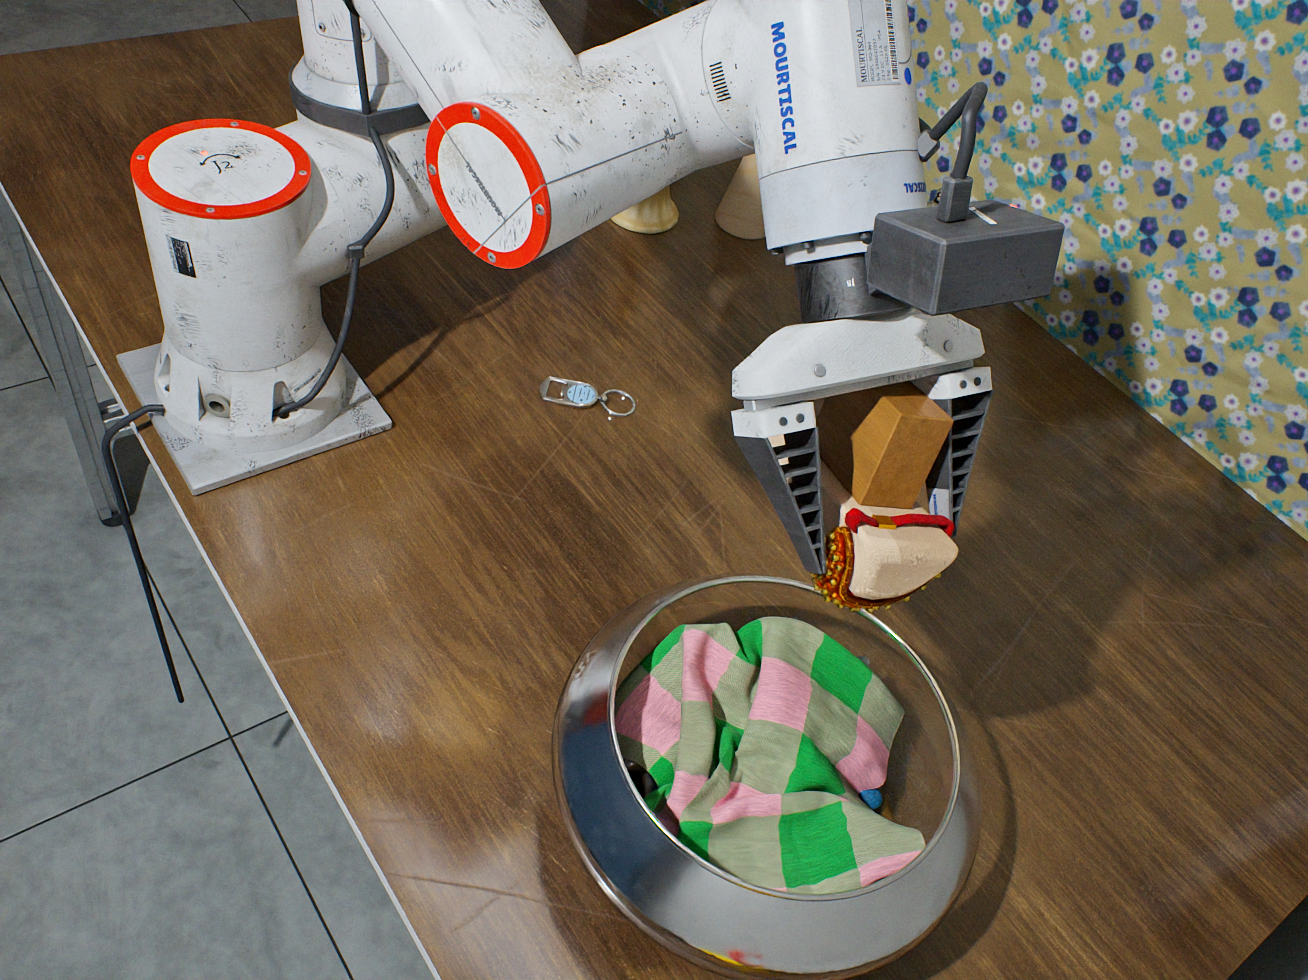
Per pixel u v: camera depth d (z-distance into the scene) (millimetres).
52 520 1664
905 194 495
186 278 740
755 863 648
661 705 695
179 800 1414
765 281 1127
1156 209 1009
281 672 738
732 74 510
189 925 1316
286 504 833
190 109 1156
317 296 818
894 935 601
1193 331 1021
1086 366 1124
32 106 1112
